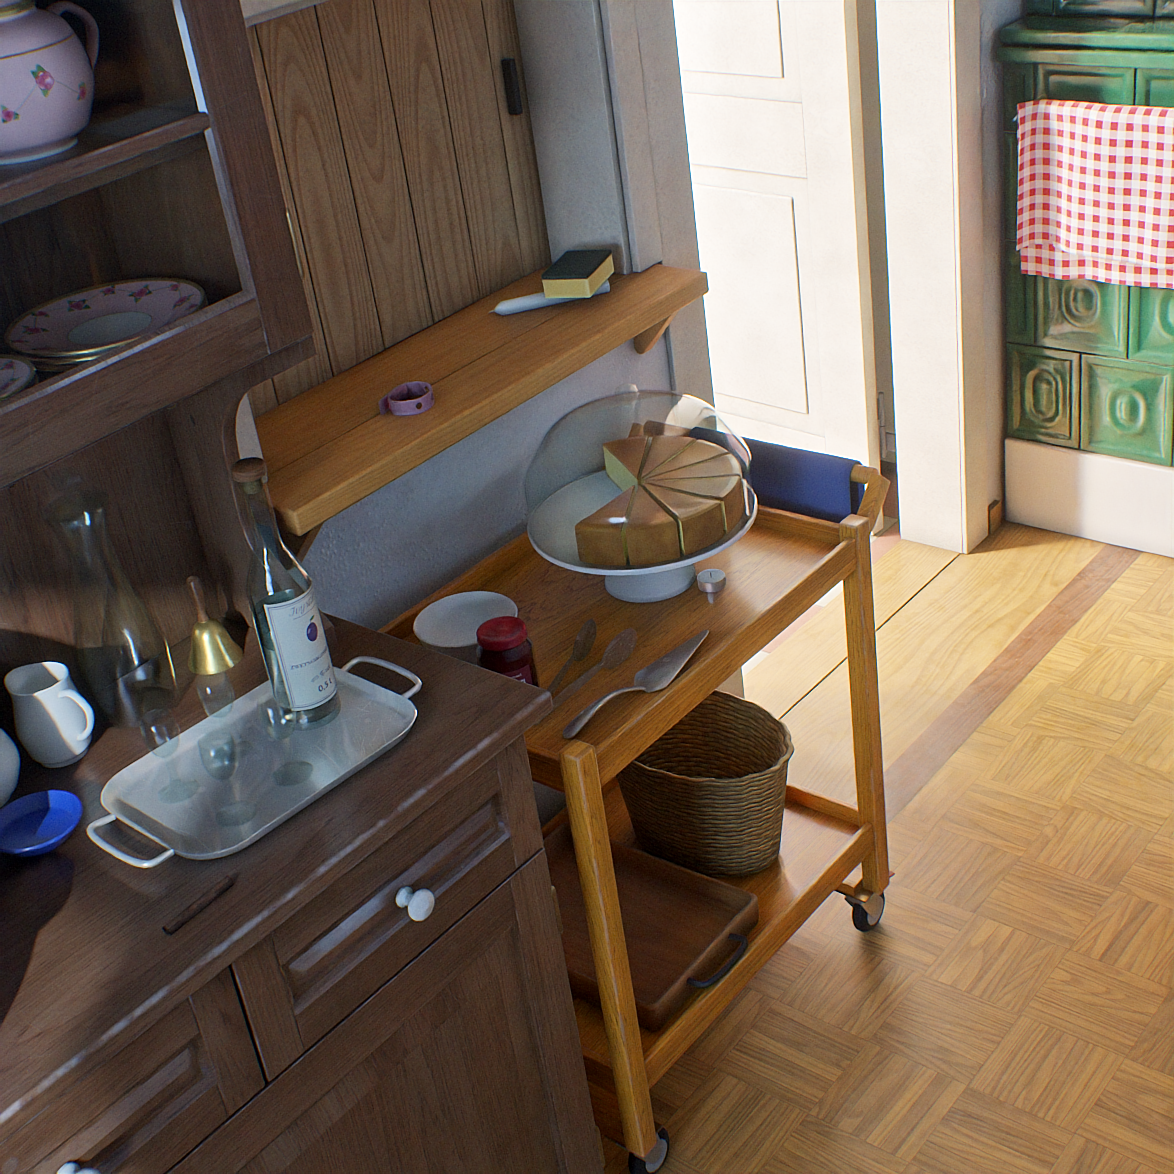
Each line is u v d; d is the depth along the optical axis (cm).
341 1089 170.3
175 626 196.6
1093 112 309.8
